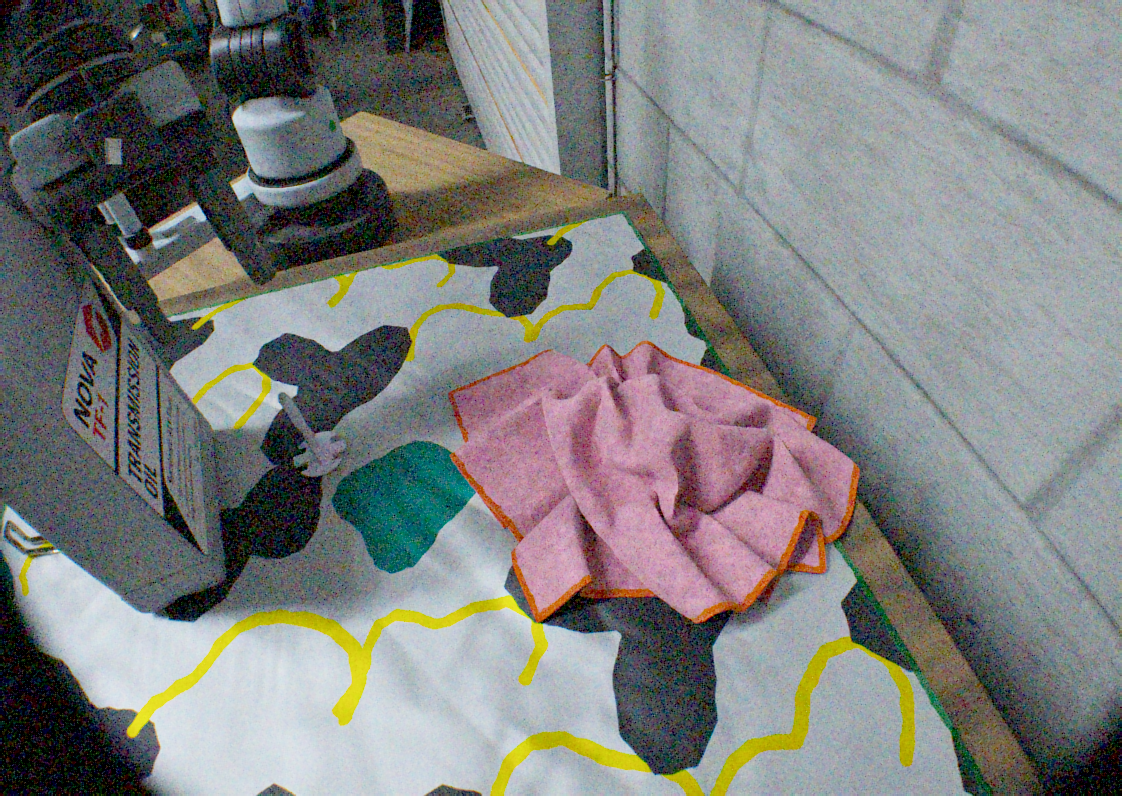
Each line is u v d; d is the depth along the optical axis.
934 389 0.420
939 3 0.331
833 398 0.557
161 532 0.283
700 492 0.353
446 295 0.522
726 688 0.291
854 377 0.516
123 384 0.296
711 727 0.278
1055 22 0.265
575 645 0.310
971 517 0.408
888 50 0.382
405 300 0.519
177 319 0.509
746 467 0.353
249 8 0.491
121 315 0.325
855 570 0.334
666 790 0.258
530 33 1.238
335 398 0.439
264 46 0.500
